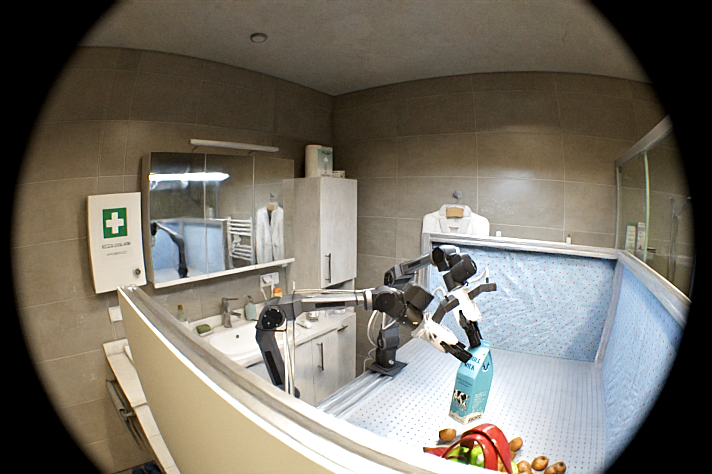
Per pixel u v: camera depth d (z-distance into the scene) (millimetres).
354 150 2461
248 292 2027
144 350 393
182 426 345
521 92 1637
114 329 1254
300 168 2315
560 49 1150
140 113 1271
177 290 1595
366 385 1133
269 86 1968
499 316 1389
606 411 687
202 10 970
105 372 1172
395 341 1234
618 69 1064
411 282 795
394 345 1240
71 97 885
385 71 1942
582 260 1116
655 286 494
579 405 802
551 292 1221
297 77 2042
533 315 1281
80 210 1072
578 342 1134
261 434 191
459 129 1943
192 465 400
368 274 2513
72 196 1022
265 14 1127
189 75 1462
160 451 977
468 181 1961
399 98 2170
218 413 234
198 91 1540
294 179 2142
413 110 2121
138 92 1226
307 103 2288
